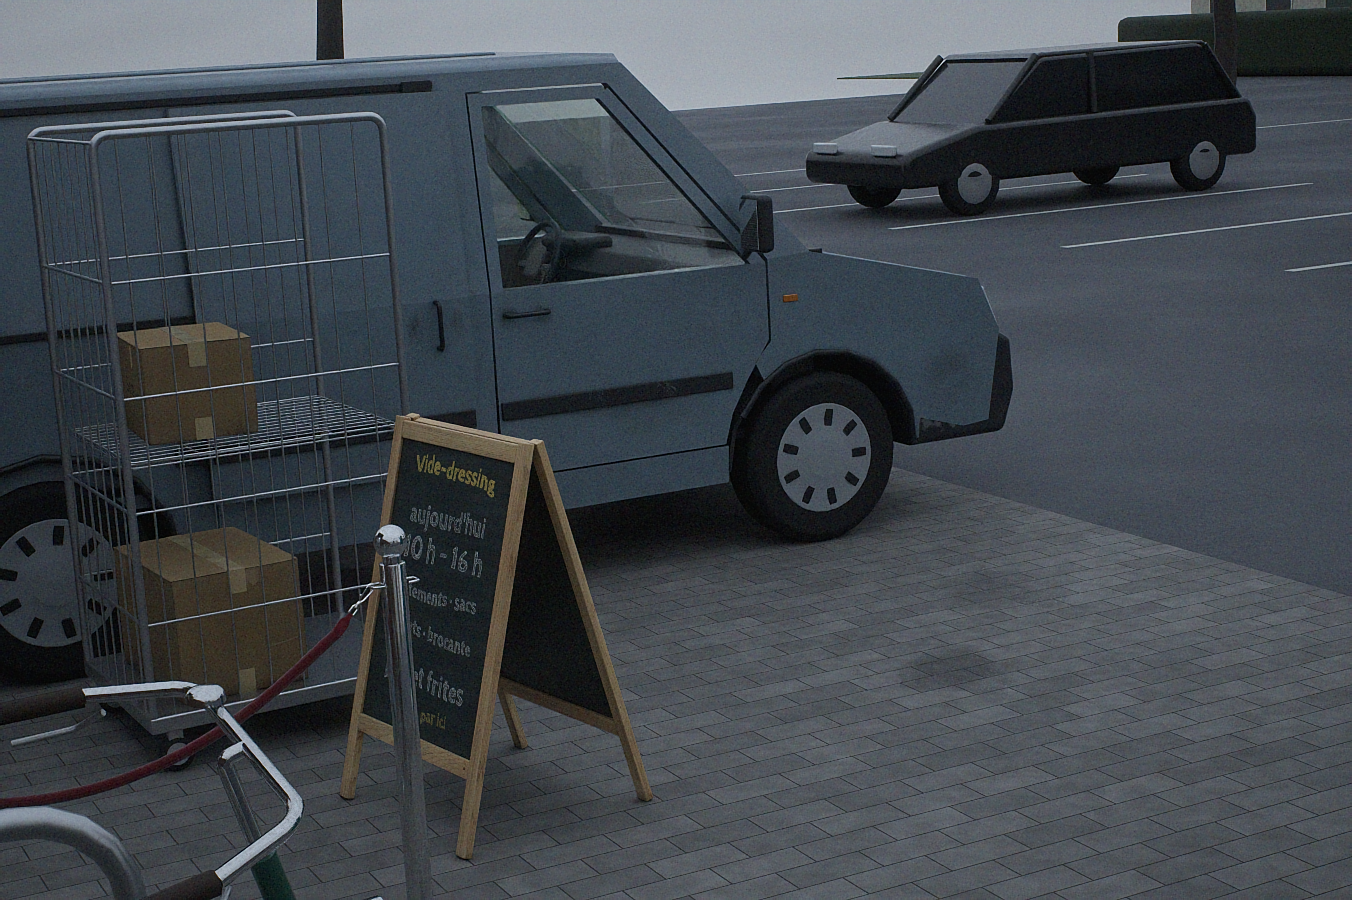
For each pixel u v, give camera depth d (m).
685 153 7.307
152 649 5.858
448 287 6.883
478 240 6.967
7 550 6.394
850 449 7.756
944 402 7.923
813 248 7.609
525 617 5.362
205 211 6.517
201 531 6.185
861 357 7.690
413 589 5.240
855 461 7.780
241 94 6.581
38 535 6.434
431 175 6.848
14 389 6.322
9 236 6.290
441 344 6.851
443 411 6.934
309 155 6.662
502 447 4.981
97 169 5.305
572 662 5.266
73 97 6.366
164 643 5.752
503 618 4.923
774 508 7.637
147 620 5.540
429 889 4.187
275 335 6.632
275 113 6.204
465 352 6.939
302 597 5.749
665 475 7.416
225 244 6.547
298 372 6.685
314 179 6.671
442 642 5.115
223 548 5.957
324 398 6.327
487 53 7.318
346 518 6.885
